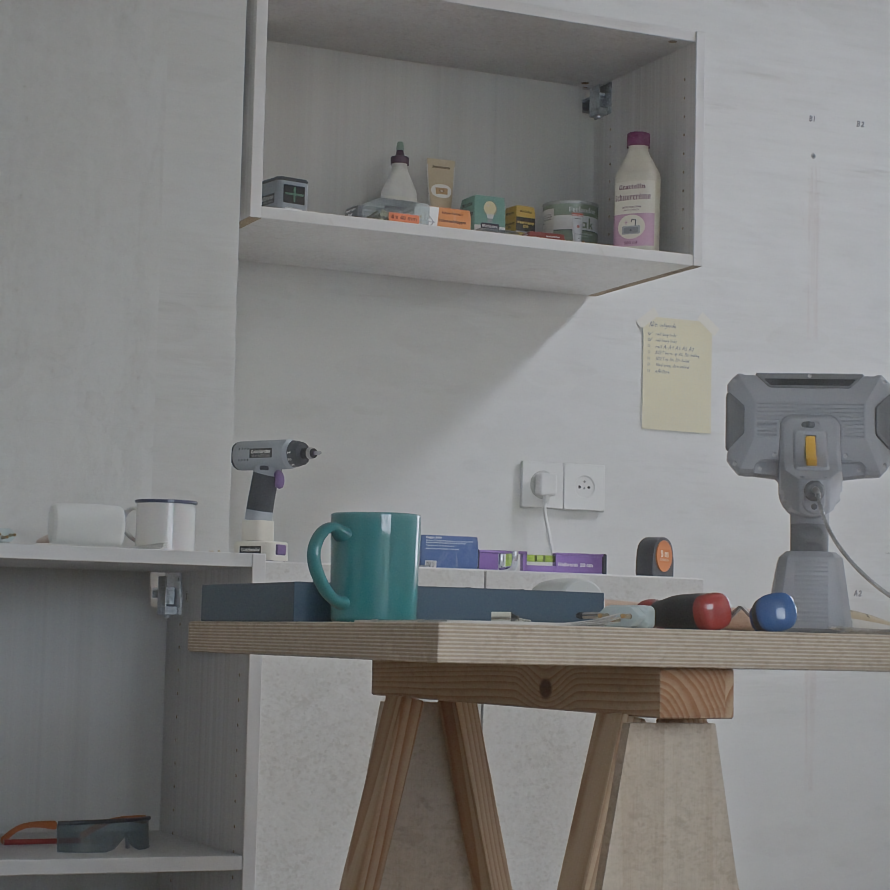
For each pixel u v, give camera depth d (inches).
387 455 146.16
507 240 134.42
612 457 153.52
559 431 151.88
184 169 124.13
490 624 62.70
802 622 81.64
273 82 143.57
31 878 114.98
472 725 83.18
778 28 162.43
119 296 121.90
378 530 72.33
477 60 147.31
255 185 127.51
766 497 158.75
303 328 144.29
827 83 163.95
